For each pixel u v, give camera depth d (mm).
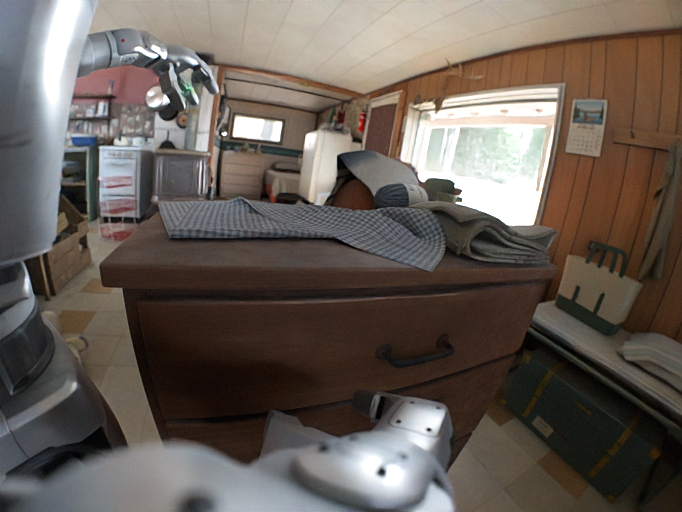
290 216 409
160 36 2061
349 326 284
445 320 345
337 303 268
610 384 681
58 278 1232
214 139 3527
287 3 1603
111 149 2404
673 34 636
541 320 1029
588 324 1006
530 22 1223
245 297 237
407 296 303
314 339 272
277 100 5217
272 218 390
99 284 1467
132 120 2836
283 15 1791
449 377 410
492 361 463
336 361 294
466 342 385
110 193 2551
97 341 1014
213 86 505
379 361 321
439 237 399
